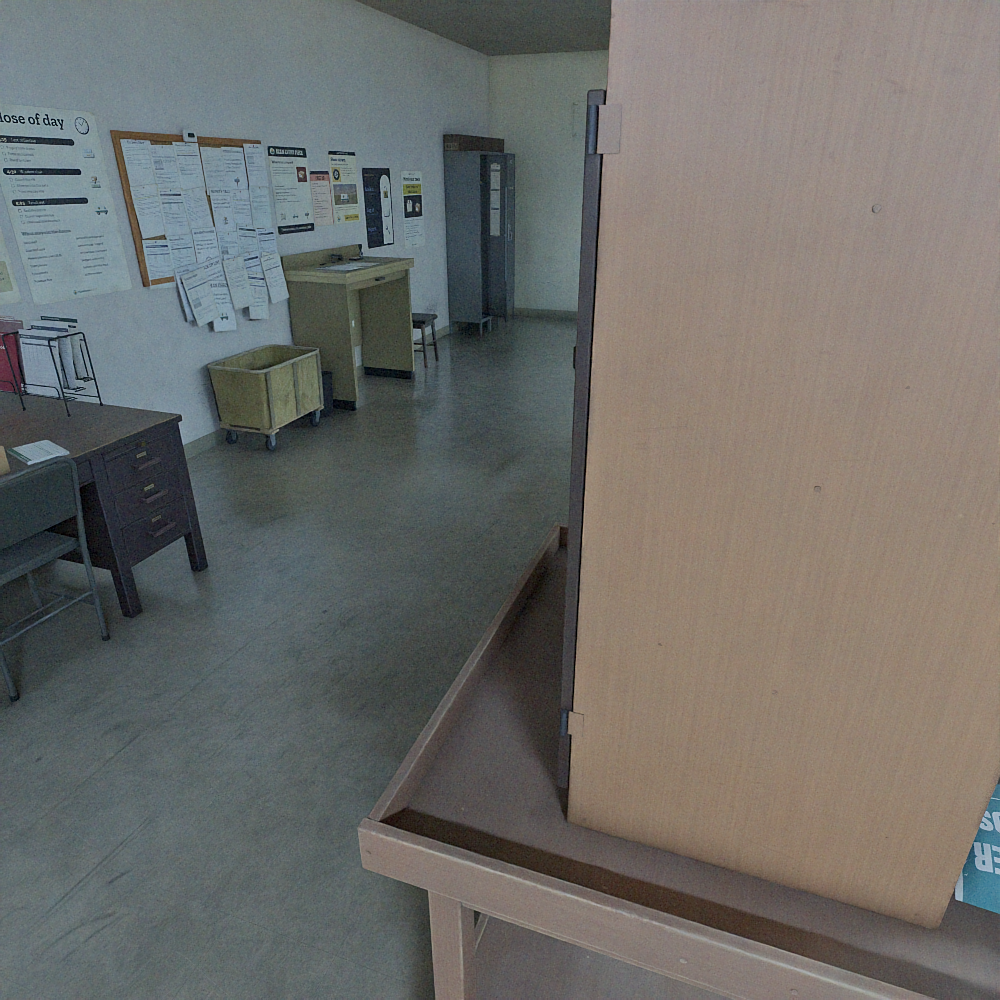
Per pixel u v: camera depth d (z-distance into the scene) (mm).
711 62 679
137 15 3901
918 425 747
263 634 2921
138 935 1769
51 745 2353
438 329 8180
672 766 1045
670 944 952
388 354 6520
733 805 1036
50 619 3016
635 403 840
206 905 1841
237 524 3836
